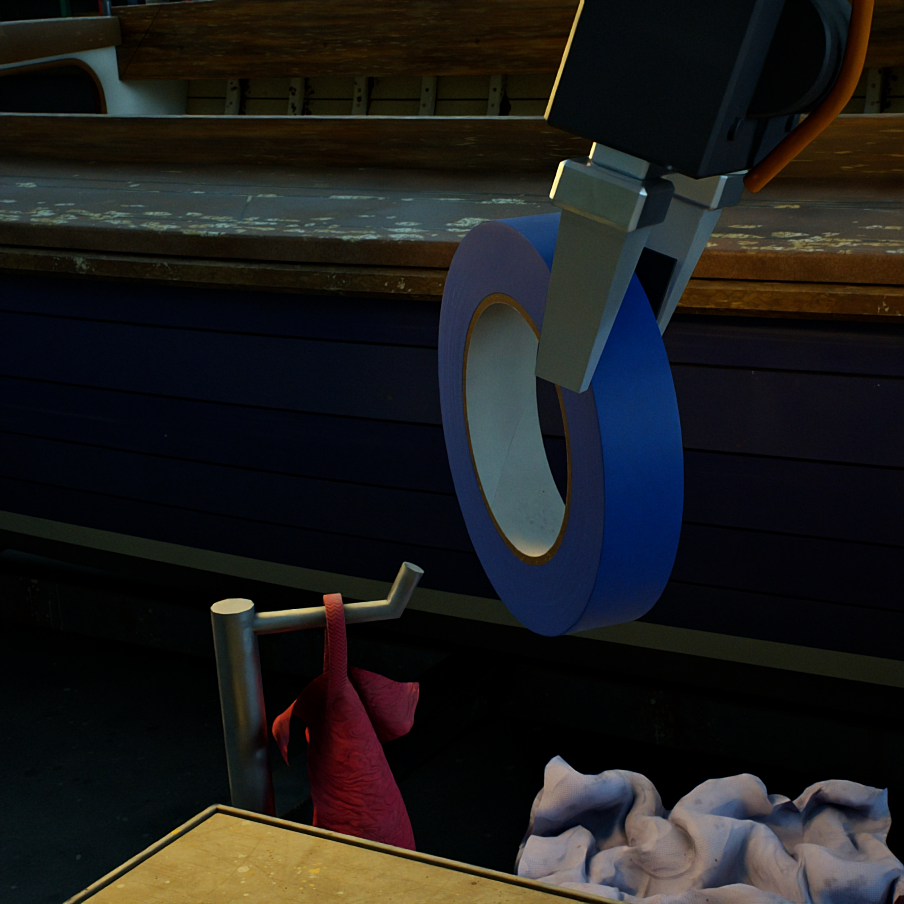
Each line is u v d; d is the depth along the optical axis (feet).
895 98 11.313
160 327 5.722
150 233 5.516
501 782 8.782
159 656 10.479
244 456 5.848
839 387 4.640
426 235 5.071
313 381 5.484
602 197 1.624
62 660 10.517
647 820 3.841
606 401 1.761
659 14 1.604
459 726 8.462
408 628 6.691
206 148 6.230
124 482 6.331
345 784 3.263
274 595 6.818
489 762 8.984
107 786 9.010
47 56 12.208
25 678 10.311
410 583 3.290
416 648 8.930
